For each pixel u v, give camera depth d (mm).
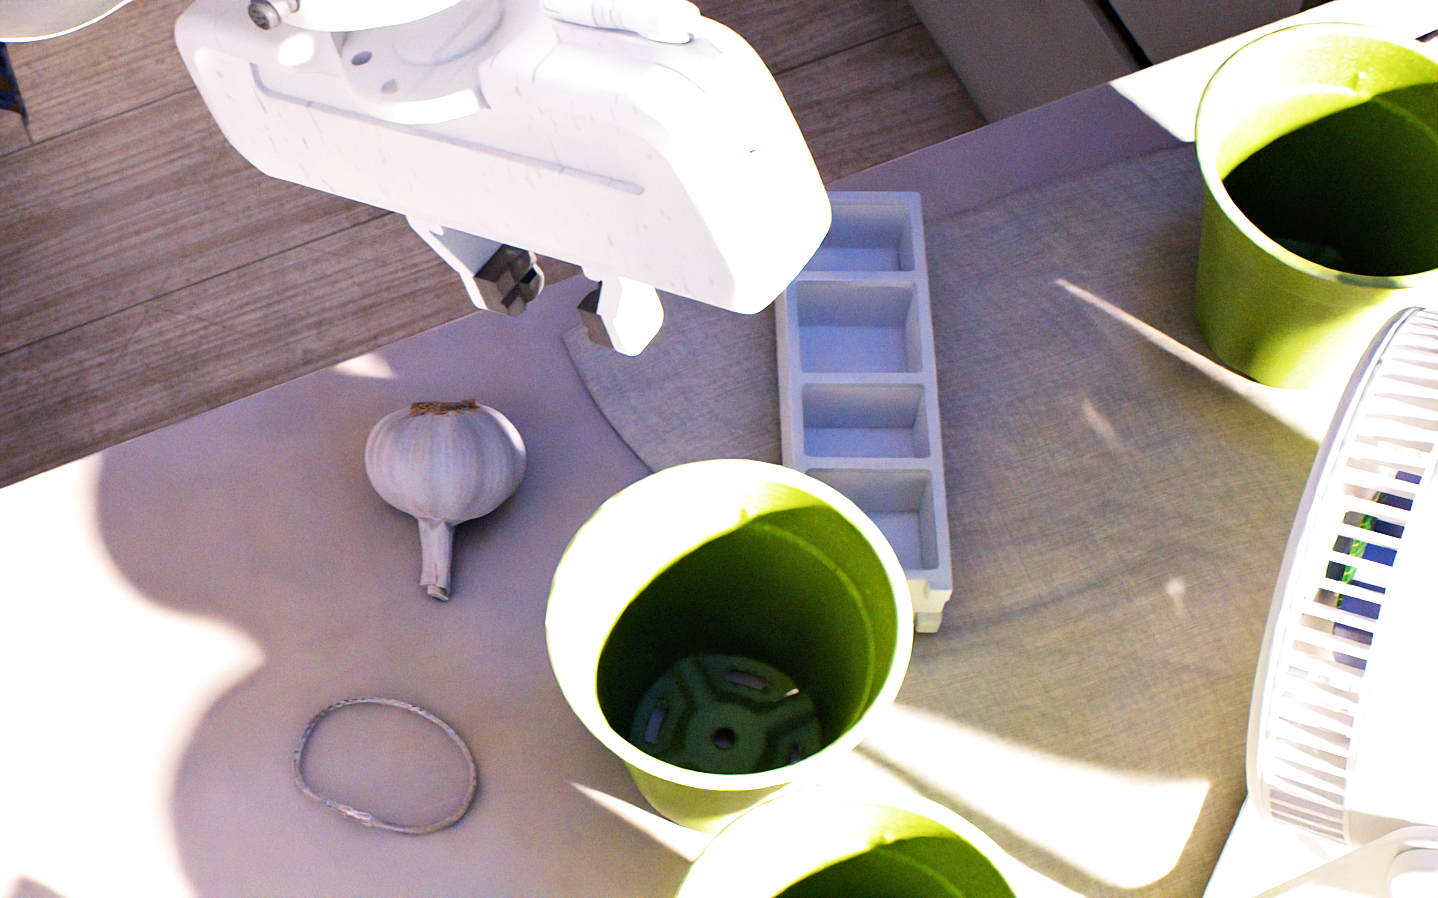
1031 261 1019
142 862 937
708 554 895
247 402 1023
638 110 632
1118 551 958
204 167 2097
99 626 983
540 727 948
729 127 635
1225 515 960
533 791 936
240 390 1997
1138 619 944
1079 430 983
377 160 736
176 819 944
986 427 987
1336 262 1000
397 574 982
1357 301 895
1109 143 1043
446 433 949
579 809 931
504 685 957
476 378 1018
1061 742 925
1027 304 1011
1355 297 892
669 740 936
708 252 658
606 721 879
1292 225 1003
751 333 1015
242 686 966
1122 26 1867
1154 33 1660
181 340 2023
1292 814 781
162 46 2159
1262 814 794
